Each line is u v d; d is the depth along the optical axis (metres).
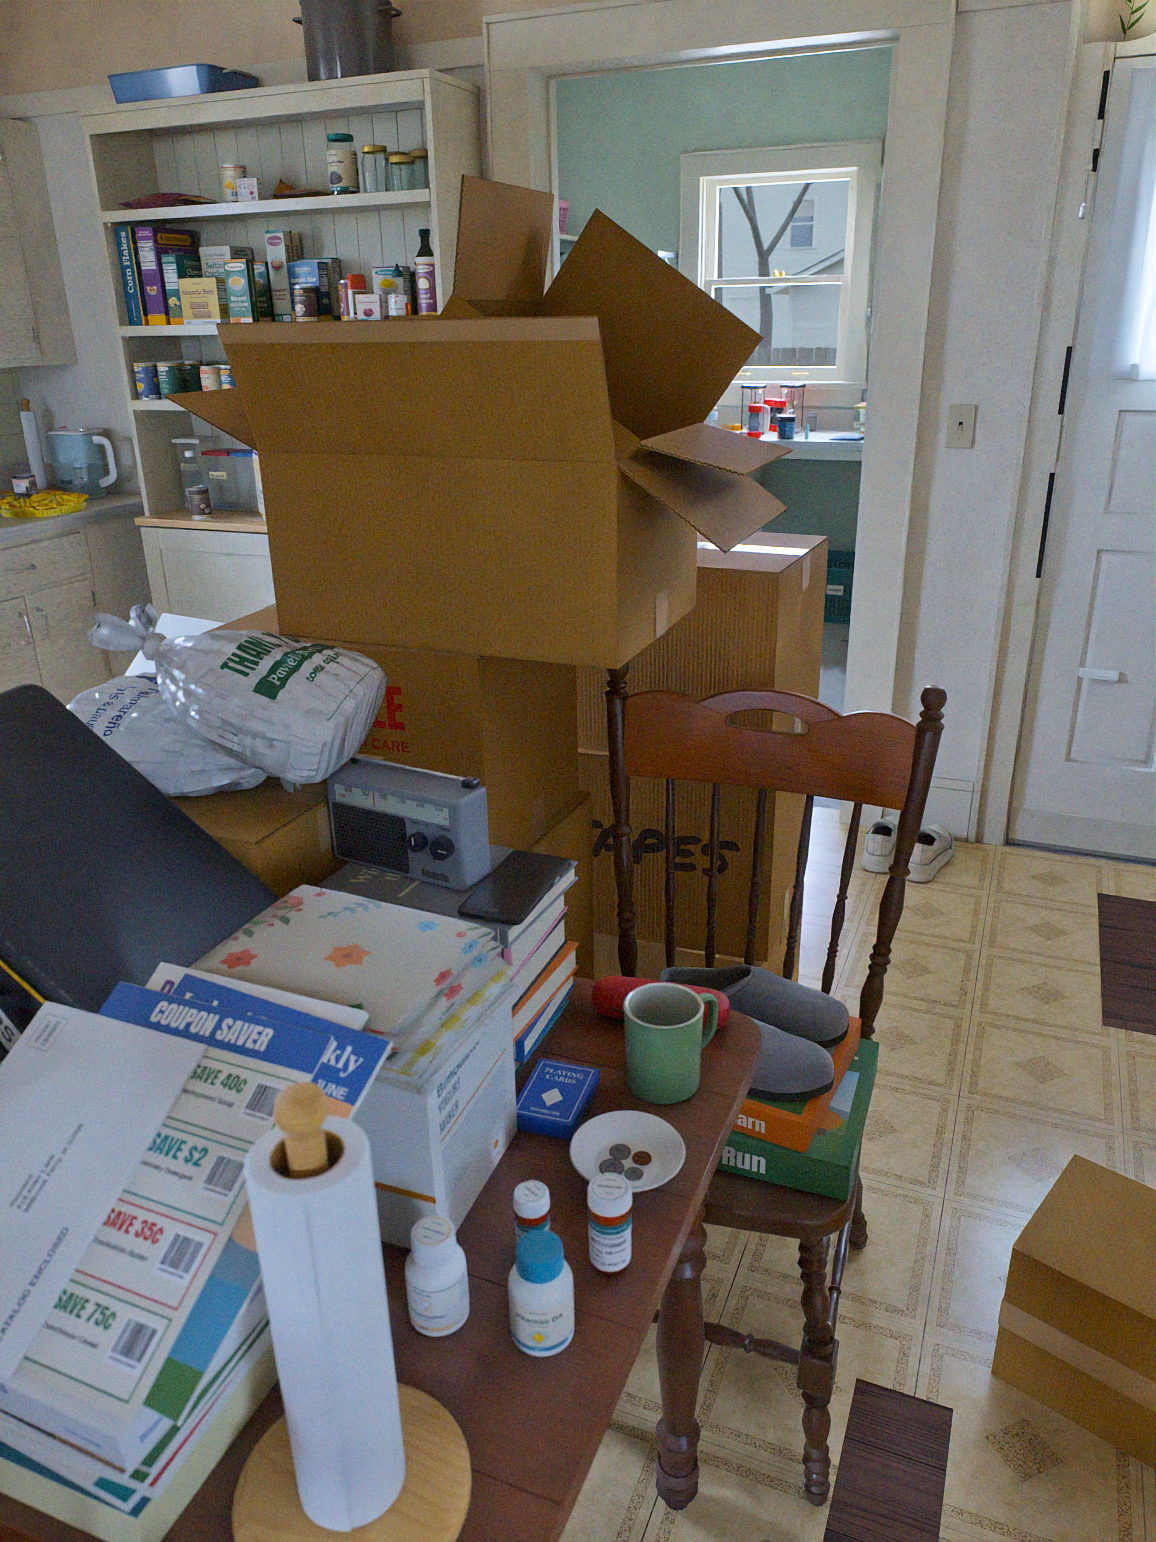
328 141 3.345
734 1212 1.383
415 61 3.159
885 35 2.764
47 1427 0.713
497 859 1.242
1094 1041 2.424
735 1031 1.248
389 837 1.194
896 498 3.078
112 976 0.944
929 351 2.934
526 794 1.622
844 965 2.725
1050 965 2.708
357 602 1.469
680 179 5.740
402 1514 0.730
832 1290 1.652
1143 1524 1.457
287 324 1.305
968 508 3.034
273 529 1.479
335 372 1.325
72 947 0.940
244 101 3.114
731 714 1.815
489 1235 0.976
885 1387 1.652
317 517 1.446
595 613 1.344
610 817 1.972
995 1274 1.842
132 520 3.962
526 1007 1.175
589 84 5.773
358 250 3.433
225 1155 0.788
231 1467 0.781
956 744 3.278
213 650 1.158
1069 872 3.153
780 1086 1.397
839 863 3.231
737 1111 1.151
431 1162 0.916
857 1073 1.530
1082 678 3.087
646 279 1.493
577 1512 1.487
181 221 3.574
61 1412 0.689
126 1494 0.707
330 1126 0.671
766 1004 1.514
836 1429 1.591
